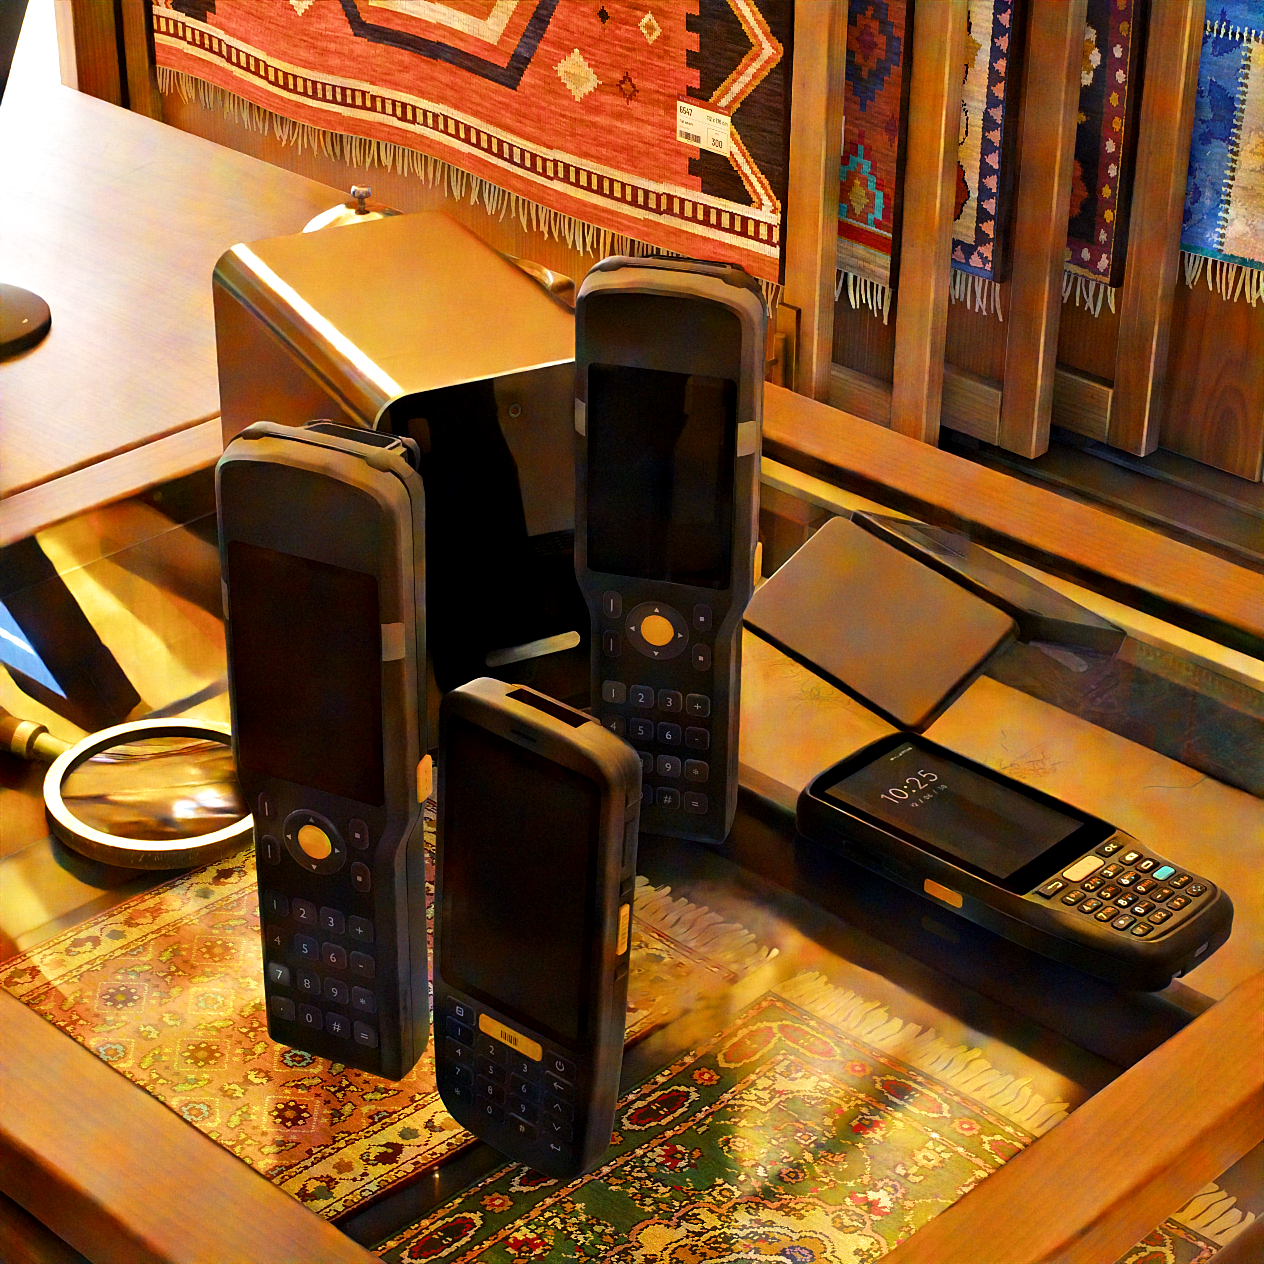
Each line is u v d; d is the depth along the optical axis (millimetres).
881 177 3094
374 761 900
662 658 1058
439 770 887
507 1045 914
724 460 1013
